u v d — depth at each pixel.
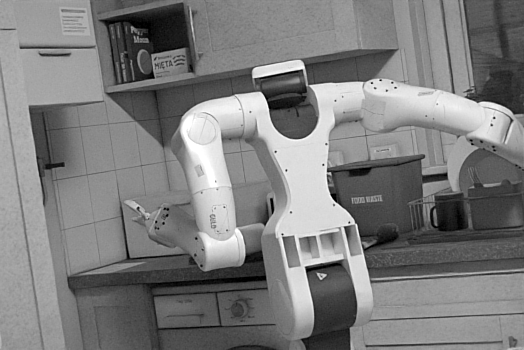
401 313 2.792
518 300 2.649
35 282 2.208
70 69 2.868
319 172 2.504
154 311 3.186
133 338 3.192
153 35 3.731
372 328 2.833
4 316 2.127
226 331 3.076
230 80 3.612
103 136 3.459
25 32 2.722
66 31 2.869
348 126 3.437
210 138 2.408
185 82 3.532
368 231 3.180
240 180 3.636
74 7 2.911
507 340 2.672
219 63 3.265
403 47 3.334
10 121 2.190
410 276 2.769
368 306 2.483
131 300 3.173
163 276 3.083
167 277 3.077
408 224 3.143
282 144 2.481
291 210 2.469
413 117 2.521
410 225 3.155
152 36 3.733
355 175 3.167
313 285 2.446
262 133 2.467
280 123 2.494
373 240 2.927
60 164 3.054
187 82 3.549
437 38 3.416
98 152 3.427
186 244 2.477
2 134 2.174
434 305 2.749
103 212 3.419
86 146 3.376
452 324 2.732
